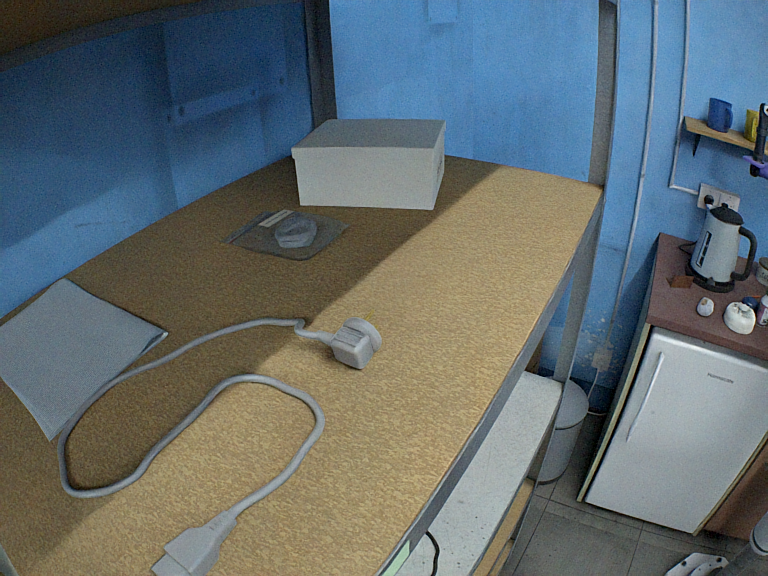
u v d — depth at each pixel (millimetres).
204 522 281
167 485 305
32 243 529
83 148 562
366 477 315
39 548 241
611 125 661
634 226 1527
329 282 526
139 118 629
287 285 525
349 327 406
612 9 586
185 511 288
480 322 455
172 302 507
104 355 426
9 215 485
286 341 444
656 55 1194
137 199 673
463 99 1576
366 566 257
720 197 1270
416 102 1316
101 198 614
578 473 1735
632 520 1507
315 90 941
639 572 1313
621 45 1255
